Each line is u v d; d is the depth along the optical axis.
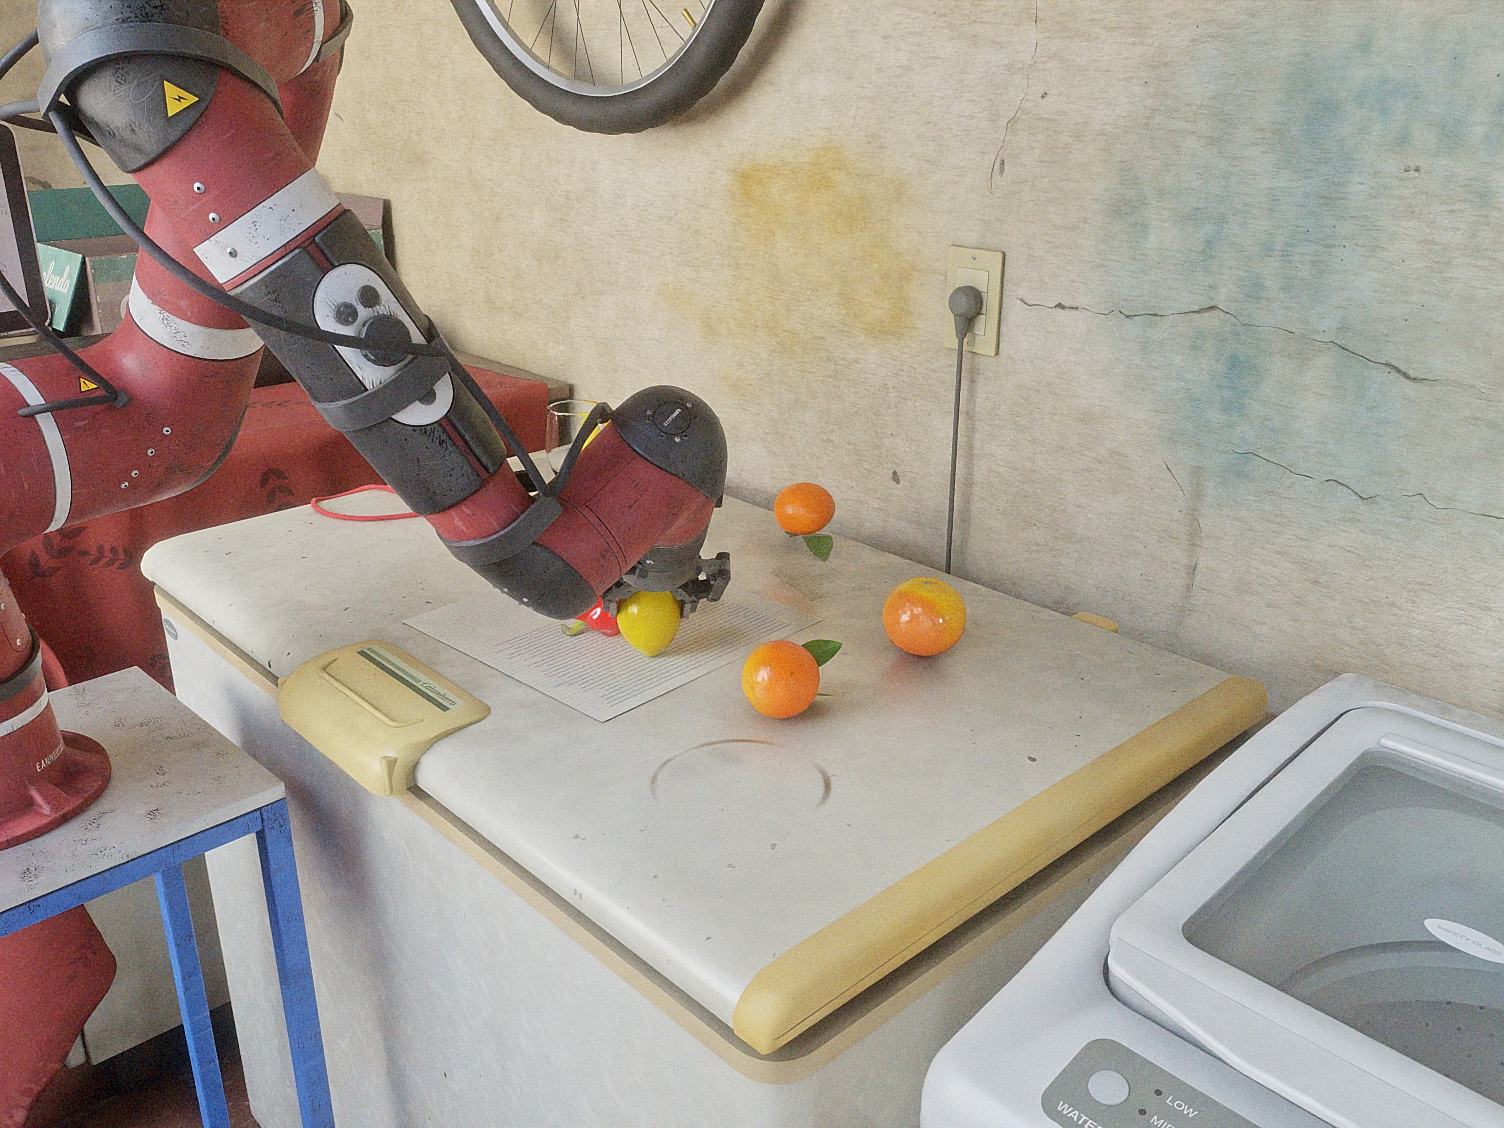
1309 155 1.164
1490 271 1.080
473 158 2.168
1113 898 0.831
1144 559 1.397
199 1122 1.866
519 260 2.142
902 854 0.938
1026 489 1.490
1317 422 1.219
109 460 1.005
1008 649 1.261
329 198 0.776
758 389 1.786
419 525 1.586
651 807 0.997
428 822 1.103
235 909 1.624
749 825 0.974
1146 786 1.064
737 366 1.807
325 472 1.835
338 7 0.863
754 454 1.826
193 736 1.229
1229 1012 0.712
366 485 1.711
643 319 1.937
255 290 0.760
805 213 1.639
